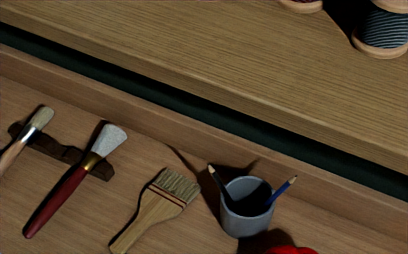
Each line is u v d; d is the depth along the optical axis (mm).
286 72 350
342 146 334
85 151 861
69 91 876
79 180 792
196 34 372
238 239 763
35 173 835
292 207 798
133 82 820
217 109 770
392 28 334
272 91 340
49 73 856
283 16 383
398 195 731
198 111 799
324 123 326
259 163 773
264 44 366
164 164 845
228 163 819
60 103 921
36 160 850
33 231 745
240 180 732
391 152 316
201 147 818
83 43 380
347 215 776
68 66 878
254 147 759
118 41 368
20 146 830
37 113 851
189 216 790
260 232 748
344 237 769
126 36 371
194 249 758
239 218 693
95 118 901
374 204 716
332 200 760
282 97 337
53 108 915
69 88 867
